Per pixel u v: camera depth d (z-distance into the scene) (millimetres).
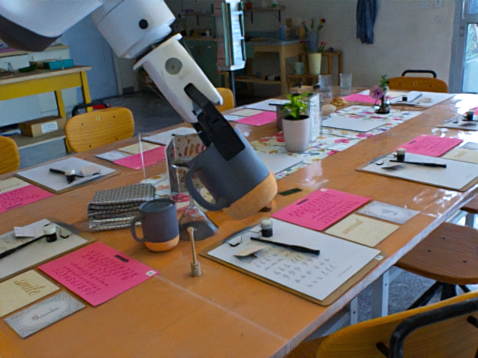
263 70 6740
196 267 1020
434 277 1544
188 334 847
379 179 1474
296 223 1227
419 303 1767
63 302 967
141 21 572
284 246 1098
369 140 1866
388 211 1254
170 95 610
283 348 803
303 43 6067
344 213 1257
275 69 6589
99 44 7473
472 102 2336
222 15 4112
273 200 1381
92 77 7494
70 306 952
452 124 1973
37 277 1065
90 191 1558
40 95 6395
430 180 1421
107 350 823
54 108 6565
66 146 4828
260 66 6757
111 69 7701
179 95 597
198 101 573
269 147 1870
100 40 7472
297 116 1761
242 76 6634
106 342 843
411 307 1780
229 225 1247
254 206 634
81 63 7322
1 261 1140
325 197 1370
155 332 859
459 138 1807
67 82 4151
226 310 905
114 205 1260
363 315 2077
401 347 741
